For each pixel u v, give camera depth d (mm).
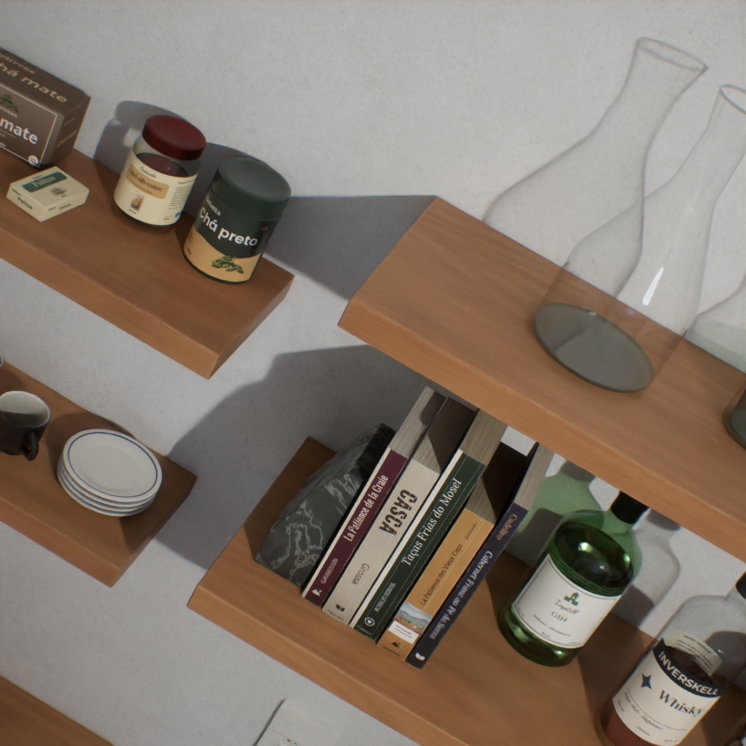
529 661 1457
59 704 1935
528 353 1253
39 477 1566
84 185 1482
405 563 1335
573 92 1334
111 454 1599
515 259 1384
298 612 1377
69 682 1909
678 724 1357
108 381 1661
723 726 1501
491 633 1467
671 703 1343
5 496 1522
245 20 1407
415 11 1348
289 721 1797
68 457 1558
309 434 1602
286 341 1558
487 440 1290
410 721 1340
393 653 1383
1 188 1415
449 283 1293
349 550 1352
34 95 1435
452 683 1387
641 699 1361
